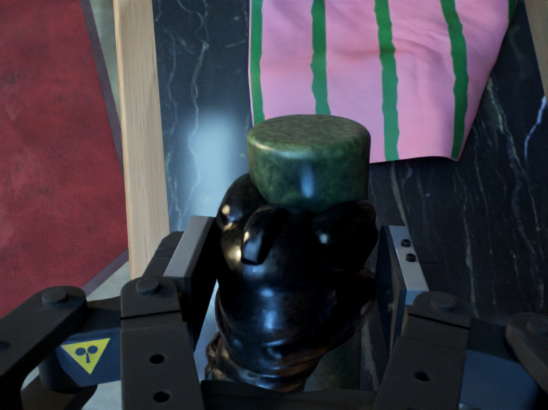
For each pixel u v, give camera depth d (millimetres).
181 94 309
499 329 118
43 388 119
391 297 135
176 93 309
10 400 98
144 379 87
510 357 110
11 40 1274
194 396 84
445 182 298
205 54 314
